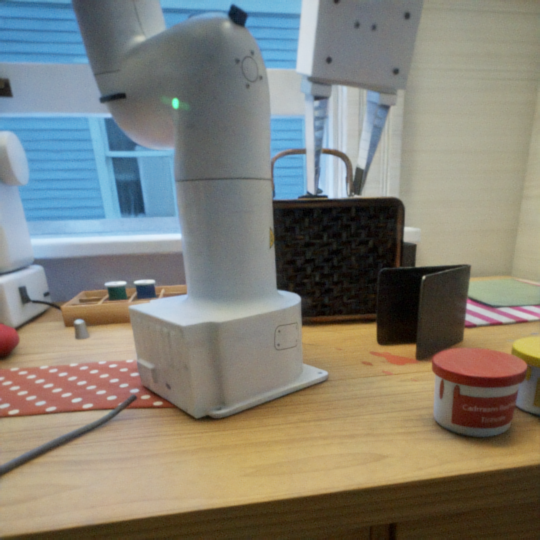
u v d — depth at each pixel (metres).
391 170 0.877
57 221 0.947
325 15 0.447
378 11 0.464
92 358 0.512
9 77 0.768
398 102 0.836
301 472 0.283
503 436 0.319
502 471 0.283
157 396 0.400
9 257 0.631
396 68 0.503
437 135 0.890
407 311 0.522
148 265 0.860
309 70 0.474
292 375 0.403
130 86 0.356
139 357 0.410
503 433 0.323
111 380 0.441
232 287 0.366
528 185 0.946
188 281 0.382
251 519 0.260
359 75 0.493
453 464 0.287
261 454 0.305
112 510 0.252
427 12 0.810
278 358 0.383
